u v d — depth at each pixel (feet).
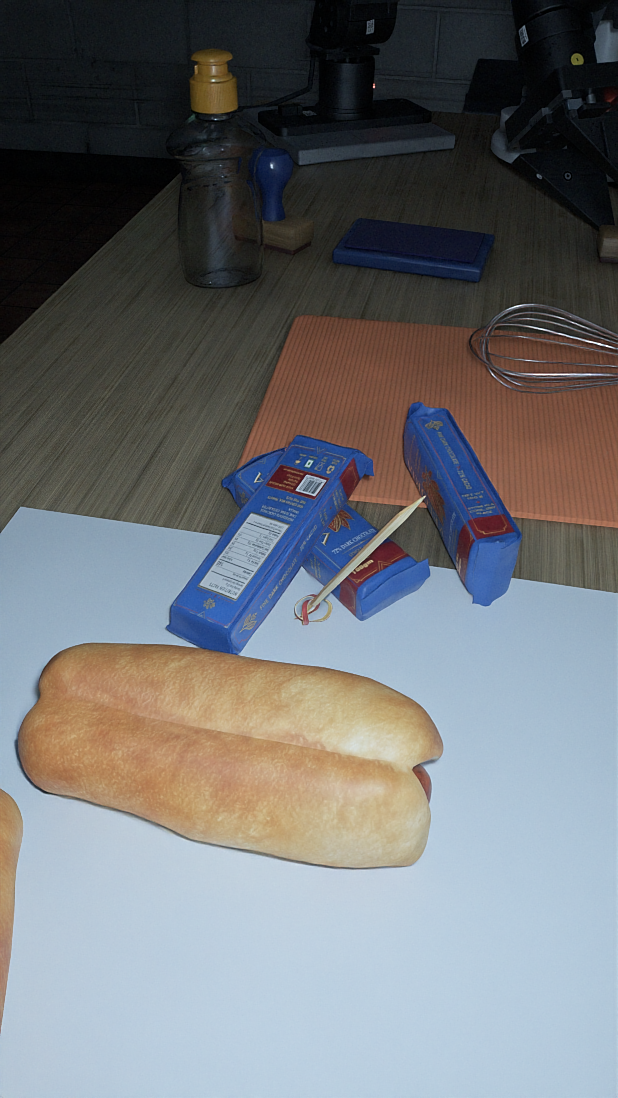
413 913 0.950
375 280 2.228
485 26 8.571
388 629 1.281
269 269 2.276
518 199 2.718
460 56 8.794
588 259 2.355
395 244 2.289
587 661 1.235
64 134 10.169
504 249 2.399
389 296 2.155
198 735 0.944
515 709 1.169
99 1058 0.833
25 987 0.884
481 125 3.377
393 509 1.502
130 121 9.917
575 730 1.142
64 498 1.519
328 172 2.899
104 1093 0.809
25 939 0.922
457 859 1.000
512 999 0.879
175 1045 0.843
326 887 0.973
